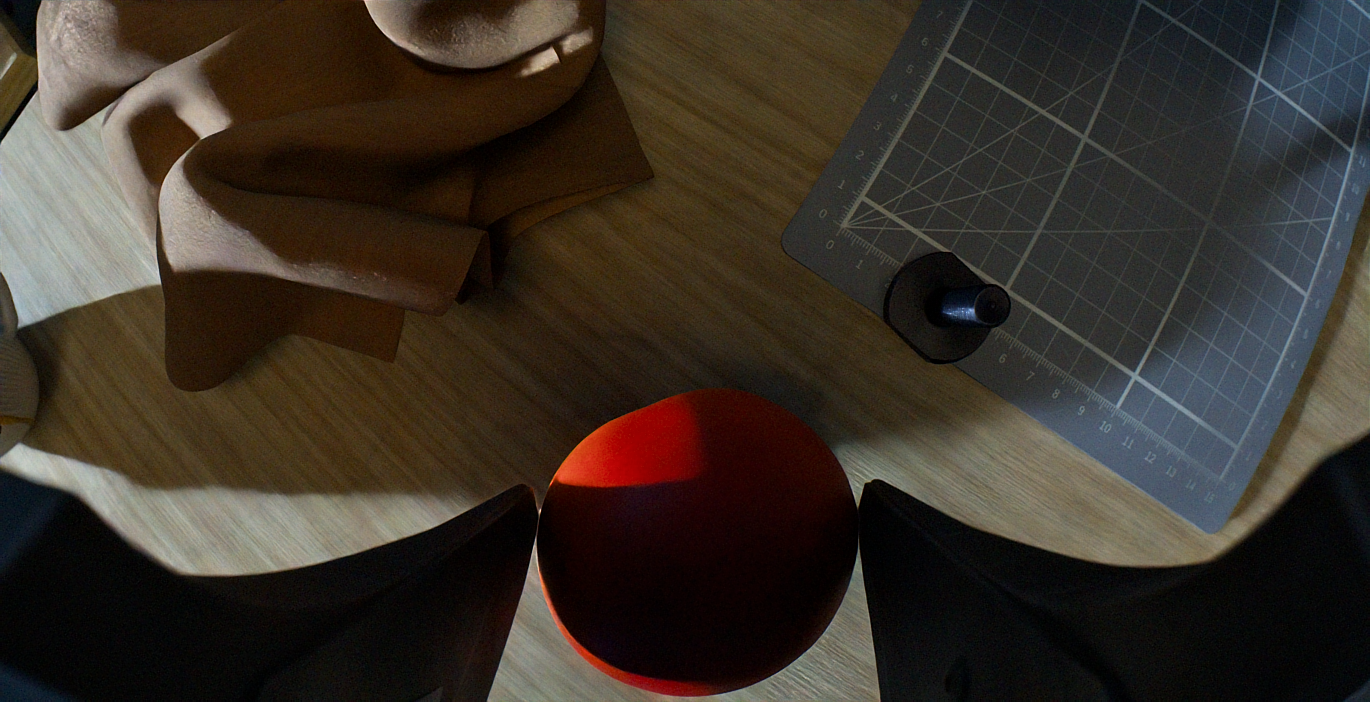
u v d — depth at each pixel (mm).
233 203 180
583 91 232
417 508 206
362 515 210
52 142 312
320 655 55
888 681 71
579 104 229
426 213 235
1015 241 170
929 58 198
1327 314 112
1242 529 103
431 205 236
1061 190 169
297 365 237
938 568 64
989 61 190
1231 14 159
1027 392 153
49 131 315
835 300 187
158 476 238
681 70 229
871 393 173
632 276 211
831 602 89
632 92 232
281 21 221
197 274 188
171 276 192
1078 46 180
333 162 203
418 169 211
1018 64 186
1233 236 139
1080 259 160
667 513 98
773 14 224
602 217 221
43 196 303
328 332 234
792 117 211
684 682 88
